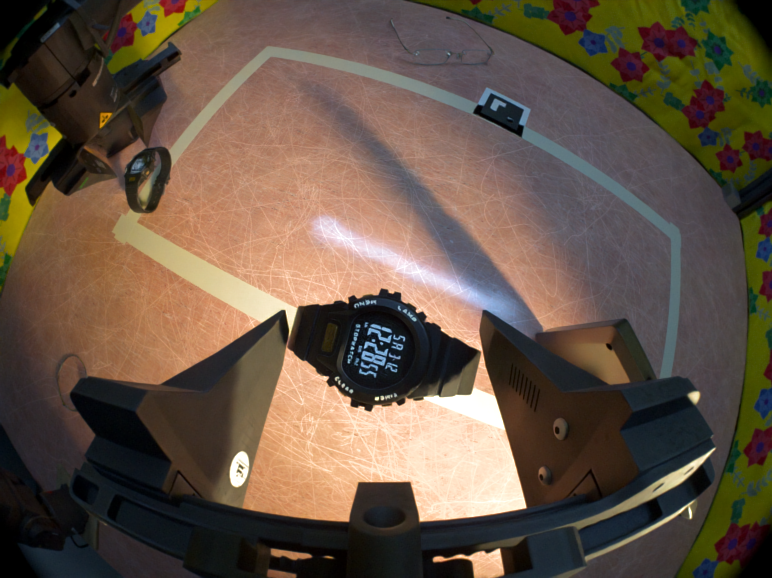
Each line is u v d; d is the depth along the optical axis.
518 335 0.103
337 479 0.252
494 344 0.111
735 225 0.383
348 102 0.352
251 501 0.239
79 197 0.302
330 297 0.292
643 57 0.317
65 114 0.103
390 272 0.301
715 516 0.213
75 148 0.144
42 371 0.239
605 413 0.055
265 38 0.389
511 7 0.377
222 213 0.306
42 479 0.194
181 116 0.340
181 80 0.360
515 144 0.353
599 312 0.306
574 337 0.208
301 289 0.292
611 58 0.367
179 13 0.379
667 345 0.302
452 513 0.248
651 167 0.376
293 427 0.261
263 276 0.293
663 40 0.258
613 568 0.223
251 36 0.391
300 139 0.334
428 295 0.298
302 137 0.335
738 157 0.314
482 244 0.315
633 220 0.342
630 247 0.331
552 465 0.073
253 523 0.052
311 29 0.397
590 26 0.335
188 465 0.060
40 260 0.275
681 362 0.298
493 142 0.350
